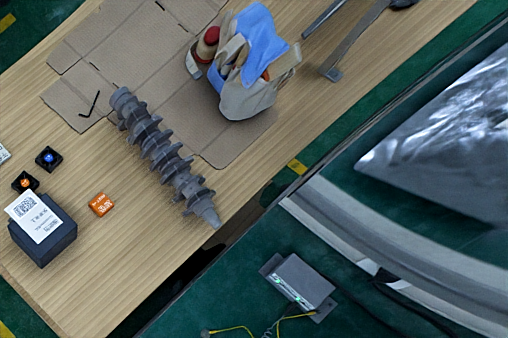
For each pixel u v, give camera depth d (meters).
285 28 1.042
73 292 0.894
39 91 1.017
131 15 1.061
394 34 1.022
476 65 0.553
